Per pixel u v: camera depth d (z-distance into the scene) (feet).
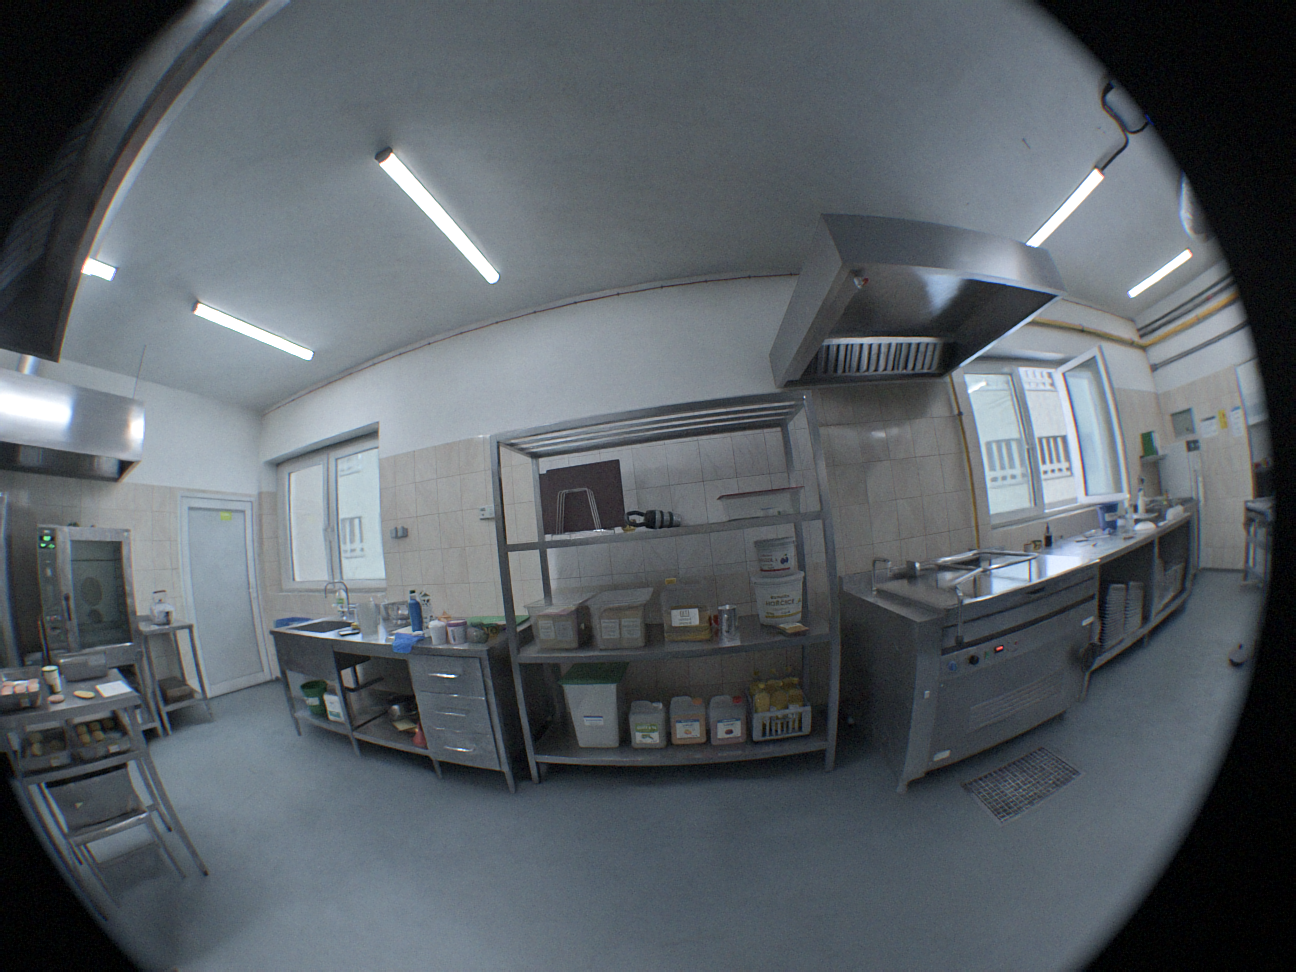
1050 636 3.363
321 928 1.948
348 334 8.609
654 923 2.803
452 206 5.387
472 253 6.566
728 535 8.097
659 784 5.846
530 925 2.806
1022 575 3.995
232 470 10.154
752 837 4.075
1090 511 5.847
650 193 5.729
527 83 3.195
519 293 8.586
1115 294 4.372
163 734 4.667
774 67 2.835
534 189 5.374
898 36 1.553
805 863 3.289
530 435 6.425
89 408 3.298
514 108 3.605
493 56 2.632
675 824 4.688
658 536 5.907
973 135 2.713
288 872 2.680
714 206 6.071
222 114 1.566
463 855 4.026
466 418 9.442
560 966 2.191
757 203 5.907
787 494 7.889
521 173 4.950
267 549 11.205
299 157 3.146
